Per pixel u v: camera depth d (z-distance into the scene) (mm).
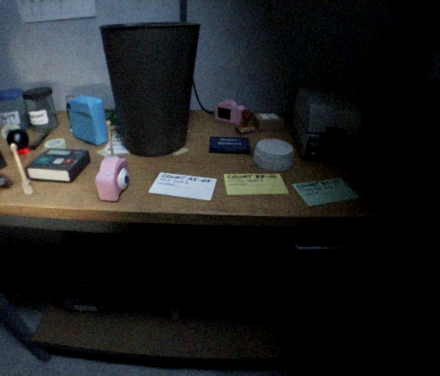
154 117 599
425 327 1018
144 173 604
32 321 1161
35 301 1252
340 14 787
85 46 842
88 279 1054
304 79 910
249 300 989
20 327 859
